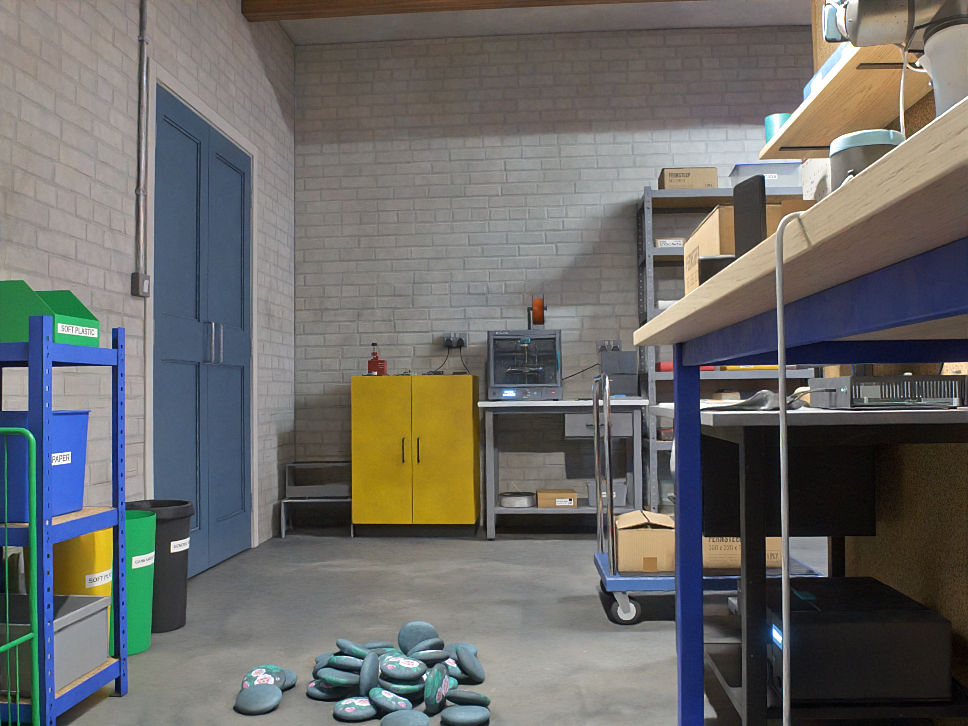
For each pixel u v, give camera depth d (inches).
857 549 96.10
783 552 19.71
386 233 204.84
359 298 204.85
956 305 18.53
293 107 207.01
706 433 80.29
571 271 200.85
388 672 82.71
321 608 123.45
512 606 123.62
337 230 205.88
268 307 186.78
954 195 14.25
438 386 184.31
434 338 203.01
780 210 45.17
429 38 205.34
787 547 19.68
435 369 202.79
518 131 203.08
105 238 116.71
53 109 103.91
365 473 184.98
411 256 204.15
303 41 205.70
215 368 156.19
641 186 200.19
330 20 194.27
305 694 87.40
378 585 138.34
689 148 199.58
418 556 163.11
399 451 184.53
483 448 201.17
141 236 125.68
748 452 63.30
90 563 90.43
